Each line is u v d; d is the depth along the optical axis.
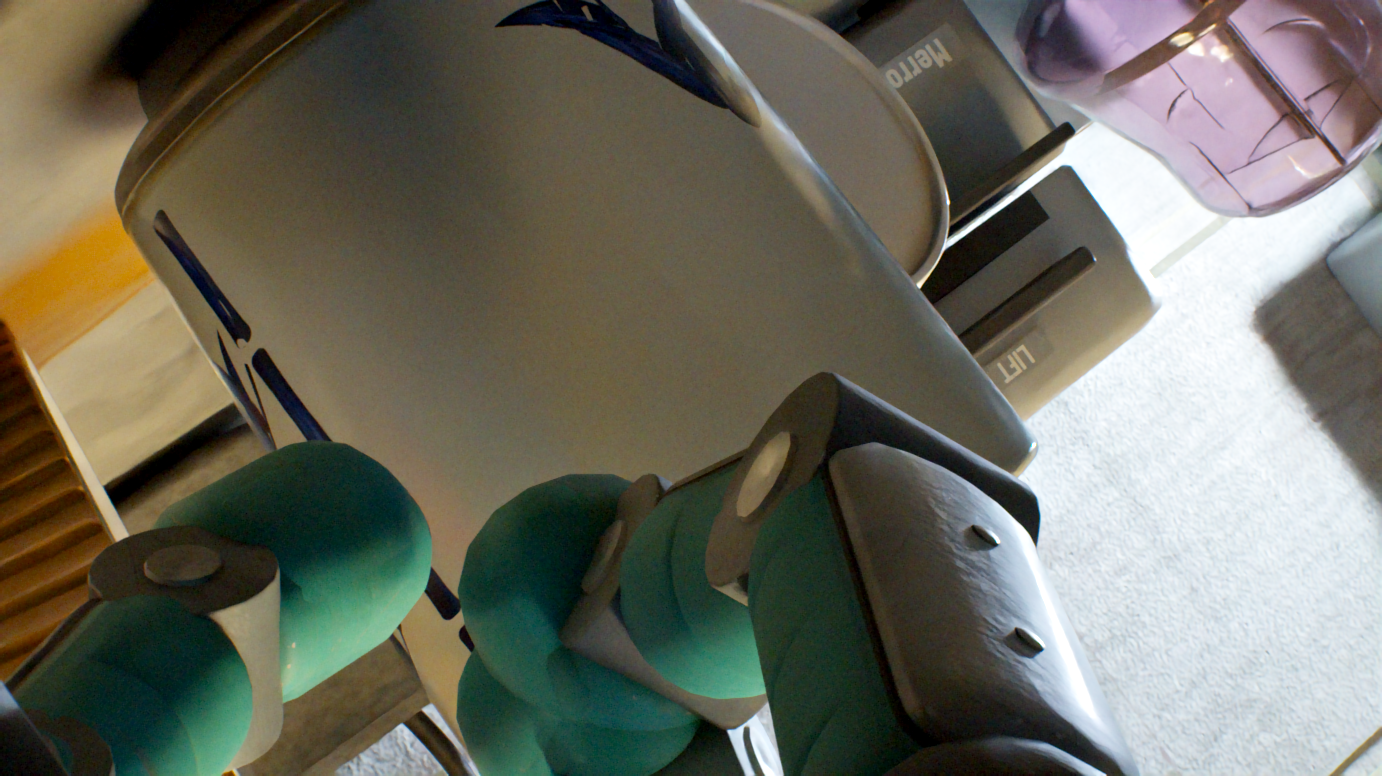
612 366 0.268
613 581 0.211
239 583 0.222
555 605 0.218
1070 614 0.965
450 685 0.285
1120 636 0.969
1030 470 0.976
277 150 0.273
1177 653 0.975
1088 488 0.982
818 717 0.152
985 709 0.144
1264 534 1.003
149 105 0.296
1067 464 0.982
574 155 0.272
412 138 0.270
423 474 0.274
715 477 0.201
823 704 0.153
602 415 0.268
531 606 0.219
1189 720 0.969
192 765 0.208
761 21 0.482
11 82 0.272
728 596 0.191
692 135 0.279
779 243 0.278
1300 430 1.021
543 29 0.276
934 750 0.141
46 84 0.281
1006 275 0.706
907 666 0.148
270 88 0.273
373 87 0.271
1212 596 0.987
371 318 0.272
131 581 0.221
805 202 0.285
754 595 0.177
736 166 0.281
